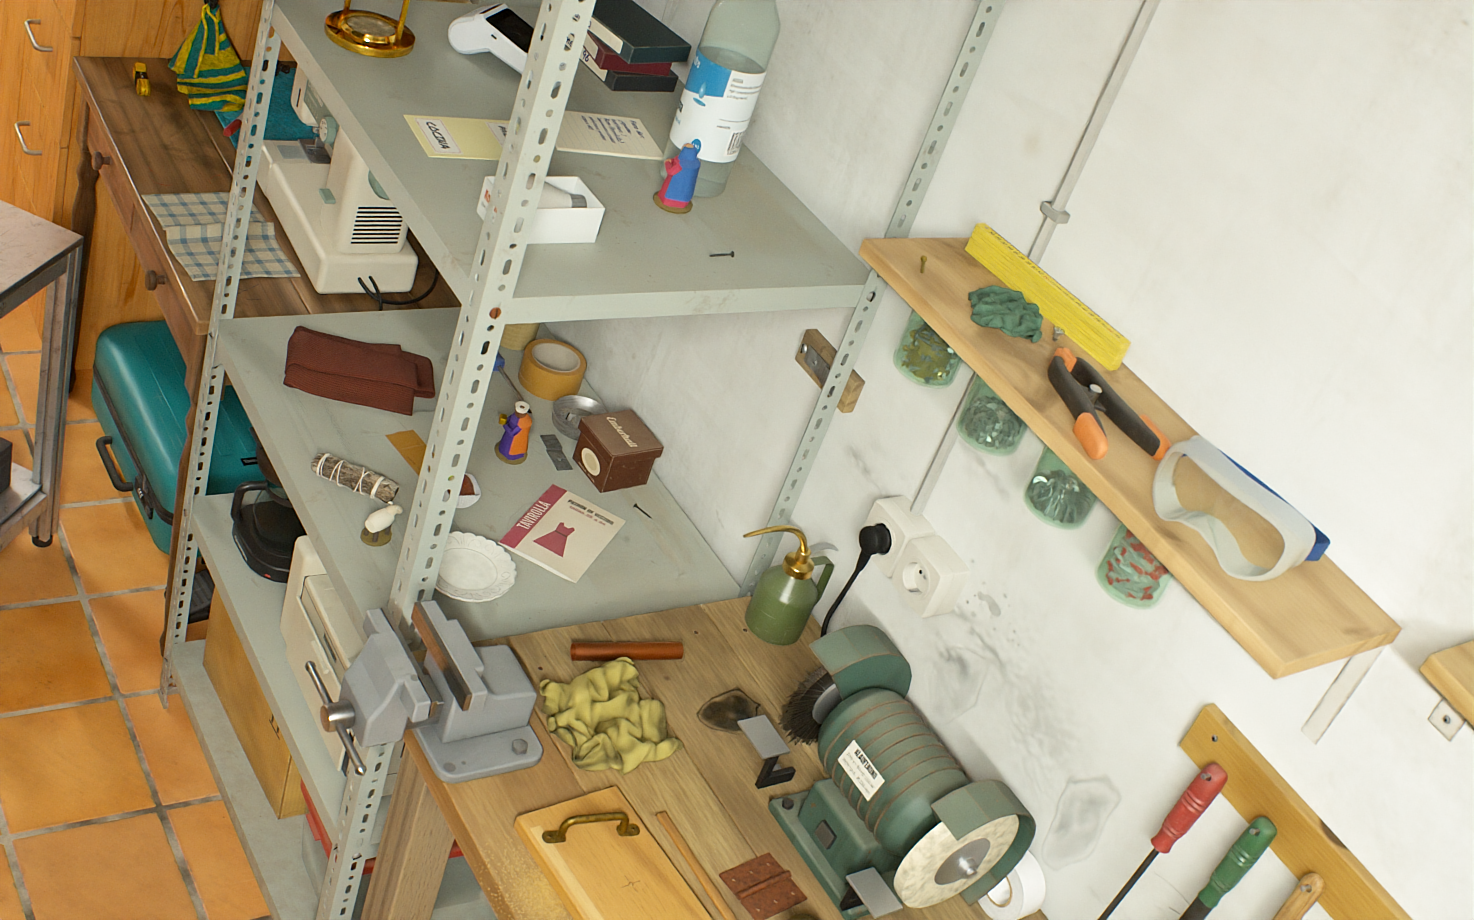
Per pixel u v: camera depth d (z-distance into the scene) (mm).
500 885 1638
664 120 2160
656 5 2365
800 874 1784
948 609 1962
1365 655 1502
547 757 1801
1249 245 1573
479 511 2231
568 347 2544
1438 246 1407
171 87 2986
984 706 1938
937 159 1885
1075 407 1570
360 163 2477
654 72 2206
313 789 2204
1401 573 1468
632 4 2259
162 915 2459
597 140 2036
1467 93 1367
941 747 1744
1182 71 1617
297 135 2985
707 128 1947
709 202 2006
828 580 2113
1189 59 1609
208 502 2574
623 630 2011
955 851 1658
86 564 2997
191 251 2571
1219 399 1620
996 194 1846
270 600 2448
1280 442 1565
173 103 2940
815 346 2107
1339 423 1509
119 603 2949
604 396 2579
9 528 2808
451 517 1832
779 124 2156
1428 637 1449
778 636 2072
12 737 2624
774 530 1963
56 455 2889
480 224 1780
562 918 1630
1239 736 1623
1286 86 1519
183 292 2481
